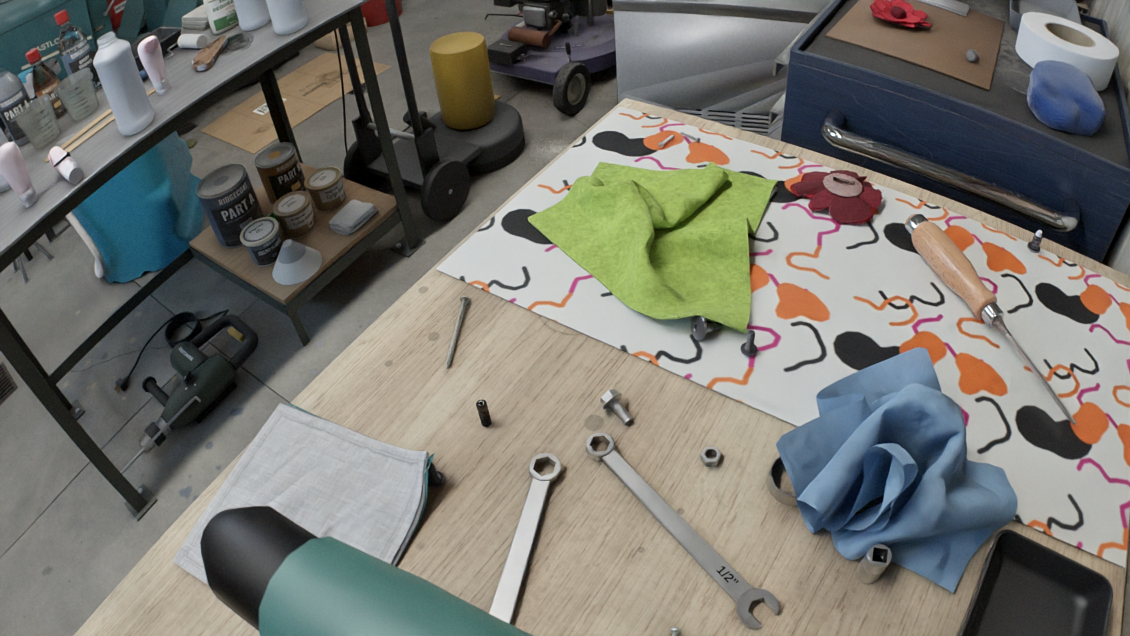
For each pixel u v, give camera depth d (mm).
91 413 1726
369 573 203
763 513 454
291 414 540
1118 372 492
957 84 741
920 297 577
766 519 450
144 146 1219
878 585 405
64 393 1789
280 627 191
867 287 590
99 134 1230
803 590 411
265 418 1683
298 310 1953
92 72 1394
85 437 1289
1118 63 843
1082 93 645
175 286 2090
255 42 1432
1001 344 530
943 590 394
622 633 405
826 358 539
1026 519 416
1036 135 649
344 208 1950
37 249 2383
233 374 1726
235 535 213
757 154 744
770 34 1936
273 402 1718
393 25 1750
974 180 690
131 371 1808
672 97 2170
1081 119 652
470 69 2153
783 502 456
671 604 415
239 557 208
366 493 484
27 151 1263
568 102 2510
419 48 3179
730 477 476
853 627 388
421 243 2106
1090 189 639
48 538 1427
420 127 1995
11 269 2316
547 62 2581
